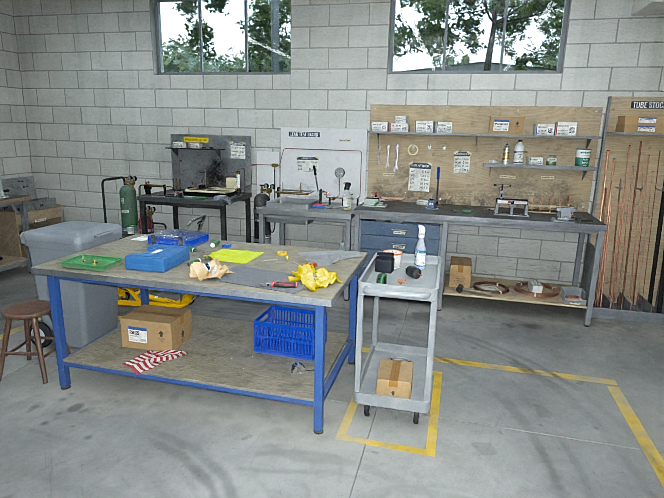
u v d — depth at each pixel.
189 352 3.168
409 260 3.216
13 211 5.507
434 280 2.851
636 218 4.575
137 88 5.573
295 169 5.288
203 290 2.619
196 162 5.567
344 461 2.484
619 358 3.691
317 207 4.662
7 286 4.981
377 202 4.524
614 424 2.852
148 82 5.521
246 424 2.773
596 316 4.482
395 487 2.312
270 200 4.974
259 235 4.861
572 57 4.443
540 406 3.022
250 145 5.364
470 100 4.734
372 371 3.112
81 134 5.885
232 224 5.654
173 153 5.614
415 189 5.027
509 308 4.681
